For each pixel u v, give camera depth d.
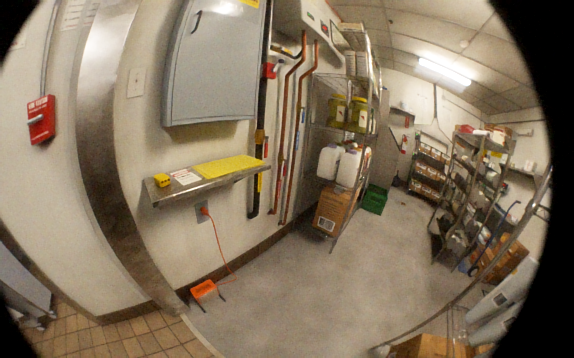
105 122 0.244
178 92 0.388
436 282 0.545
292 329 0.656
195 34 0.318
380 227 1.579
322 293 0.912
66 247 0.170
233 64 0.477
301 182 1.323
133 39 0.218
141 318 0.480
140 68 0.314
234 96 0.540
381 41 1.237
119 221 0.351
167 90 0.364
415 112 2.095
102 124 0.238
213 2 0.263
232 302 0.840
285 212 1.261
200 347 0.456
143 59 0.305
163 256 0.629
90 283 0.250
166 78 0.366
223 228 0.888
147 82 0.367
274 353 0.484
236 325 0.673
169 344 0.393
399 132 2.587
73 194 0.230
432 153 1.788
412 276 0.796
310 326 0.664
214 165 0.630
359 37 0.674
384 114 1.702
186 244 0.723
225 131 0.700
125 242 0.375
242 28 0.415
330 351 0.440
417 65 1.210
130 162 0.428
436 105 1.494
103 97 0.206
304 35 0.599
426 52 0.663
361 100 0.864
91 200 0.254
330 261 1.201
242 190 0.905
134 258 0.408
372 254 1.209
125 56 0.239
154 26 0.244
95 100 0.186
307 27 0.543
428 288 0.554
